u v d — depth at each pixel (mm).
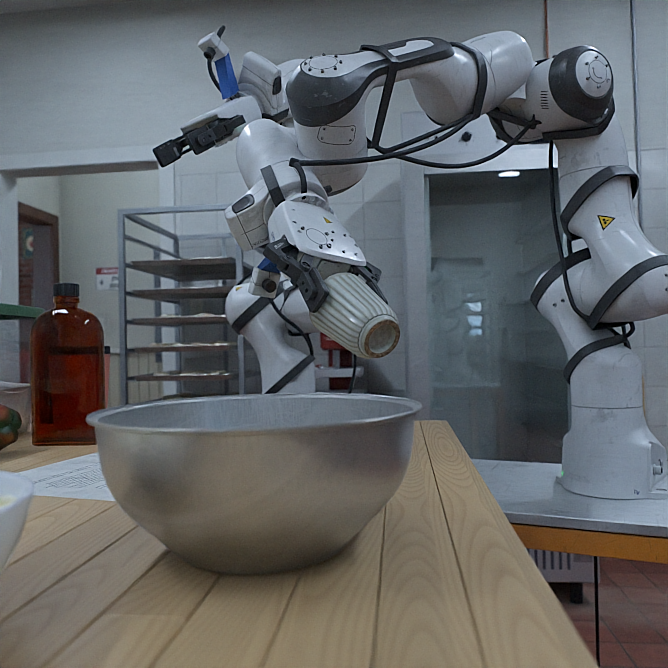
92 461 666
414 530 399
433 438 777
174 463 287
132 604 293
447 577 318
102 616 280
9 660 241
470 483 527
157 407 430
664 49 3104
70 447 773
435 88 850
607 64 885
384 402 425
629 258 924
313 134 780
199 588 311
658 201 3097
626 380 959
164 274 2977
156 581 321
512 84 913
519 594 294
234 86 980
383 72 778
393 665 232
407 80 3246
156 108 3397
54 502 494
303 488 289
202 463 284
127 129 3414
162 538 321
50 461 678
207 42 948
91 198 5120
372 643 251
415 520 421
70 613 284
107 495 511
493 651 240
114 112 3424
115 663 238
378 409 430
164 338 3353
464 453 668
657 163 3100
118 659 241
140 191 5073
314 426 284
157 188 5057
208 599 297
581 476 981
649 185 3102
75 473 606
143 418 417
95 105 3437
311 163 767
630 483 944
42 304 5005
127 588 314
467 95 873
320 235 701
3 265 3506
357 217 3264
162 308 3357
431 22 3236
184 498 289
